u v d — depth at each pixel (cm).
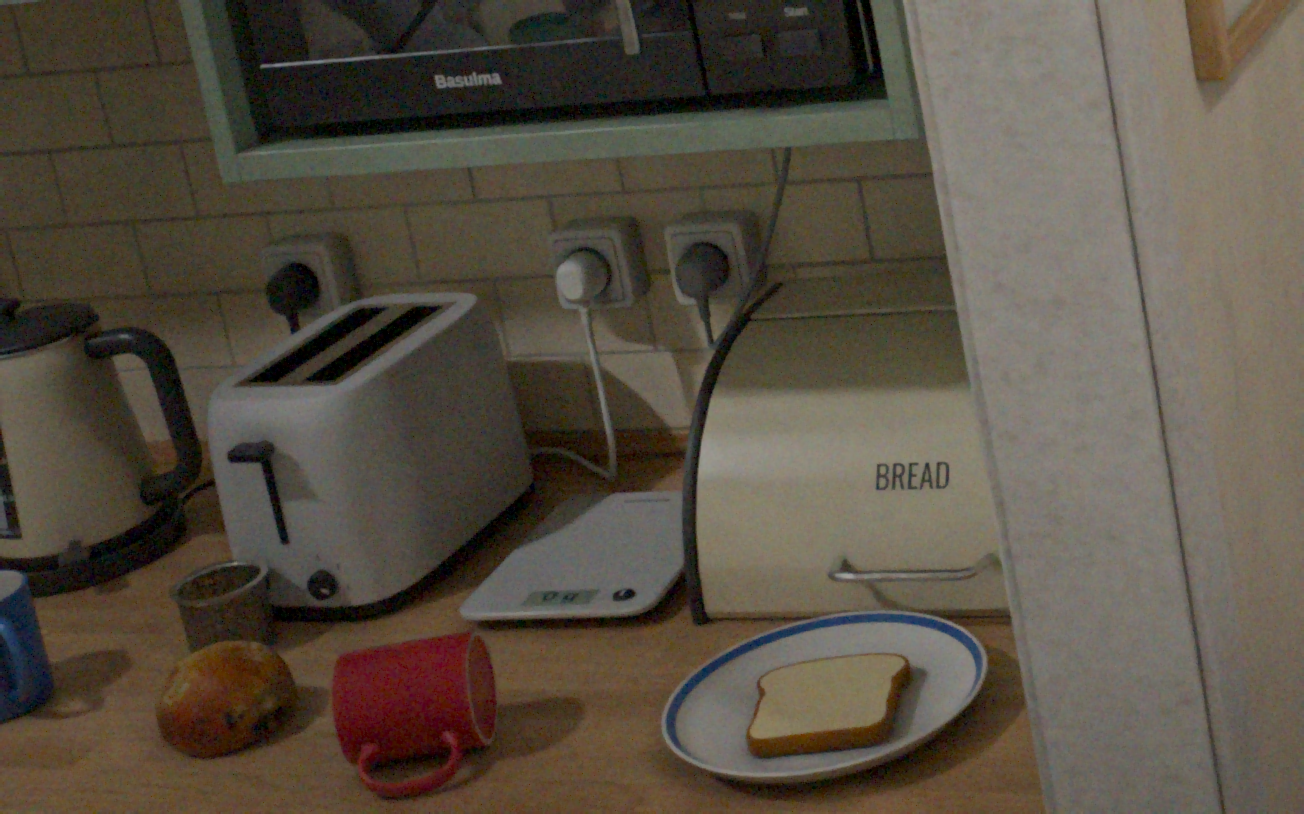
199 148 243.9
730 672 190.1
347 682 184.8
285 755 191.4
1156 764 156.5
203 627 206.8
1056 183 147.8
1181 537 152.7
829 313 211.6
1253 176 174.5
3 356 225.2
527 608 205.4
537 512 228.9
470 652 186.9
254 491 211.4
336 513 209.6
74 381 227.8
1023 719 179.7
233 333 248.7
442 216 238.0
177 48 241.5
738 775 173.4
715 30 180.4
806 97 183.3
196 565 229.1
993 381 152.5
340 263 240.2
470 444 222.2
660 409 236.9
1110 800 158.1
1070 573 154.6
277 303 237.1
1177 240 152.9
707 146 181.5
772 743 178.2
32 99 248.1
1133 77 147.2
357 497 209.8
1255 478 169.7
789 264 228.9
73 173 249.0
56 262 252.6
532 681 197.0
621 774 180.9
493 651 203.1
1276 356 176.9
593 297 230.8
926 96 149.4
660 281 233.1
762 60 180.0
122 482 230.7
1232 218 168.9
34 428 226.2
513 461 228.3
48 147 249.1
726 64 180.9
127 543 230.7
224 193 244.5
